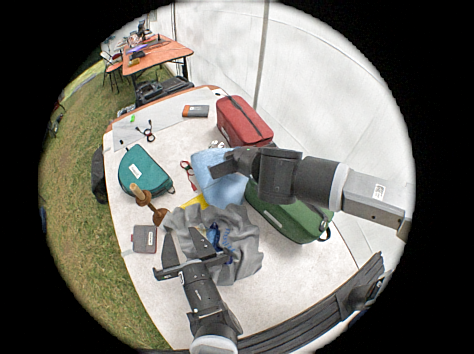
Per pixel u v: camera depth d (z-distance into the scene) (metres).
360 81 0.303
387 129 0.295
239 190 0.525
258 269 0.417
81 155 1.540
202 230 0.469
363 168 0.443
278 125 0.779
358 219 0.525
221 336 0.151
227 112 0.536
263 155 0.233
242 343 0.292
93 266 0.993
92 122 1.817
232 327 0.200
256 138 0.480
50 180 1.369
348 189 0.156
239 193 0.517
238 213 0.476
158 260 0.431
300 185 0.194
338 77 0.372
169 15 1.188
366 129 0.372
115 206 0.500
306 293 0.388
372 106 0.311
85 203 1.256
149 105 0.744
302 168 0.194
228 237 0.435
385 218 0.122
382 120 0.299
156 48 1.274
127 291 0.941
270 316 0.361
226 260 0.338
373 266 0.366
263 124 0.509
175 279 0.409
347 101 0.392
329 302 0.334
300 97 0.568
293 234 0.411
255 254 0.420
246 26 0.555
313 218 0.371
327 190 0.168
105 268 1.018
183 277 0.280
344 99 0.399
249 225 0.474
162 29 1.685
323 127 0.542
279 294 0.392
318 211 0.376
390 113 0.257
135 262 0.422
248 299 0.388
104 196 1.294
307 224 0.370
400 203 0.105
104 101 2.055
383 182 0.135
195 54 1.200
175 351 0.280
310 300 0.376
